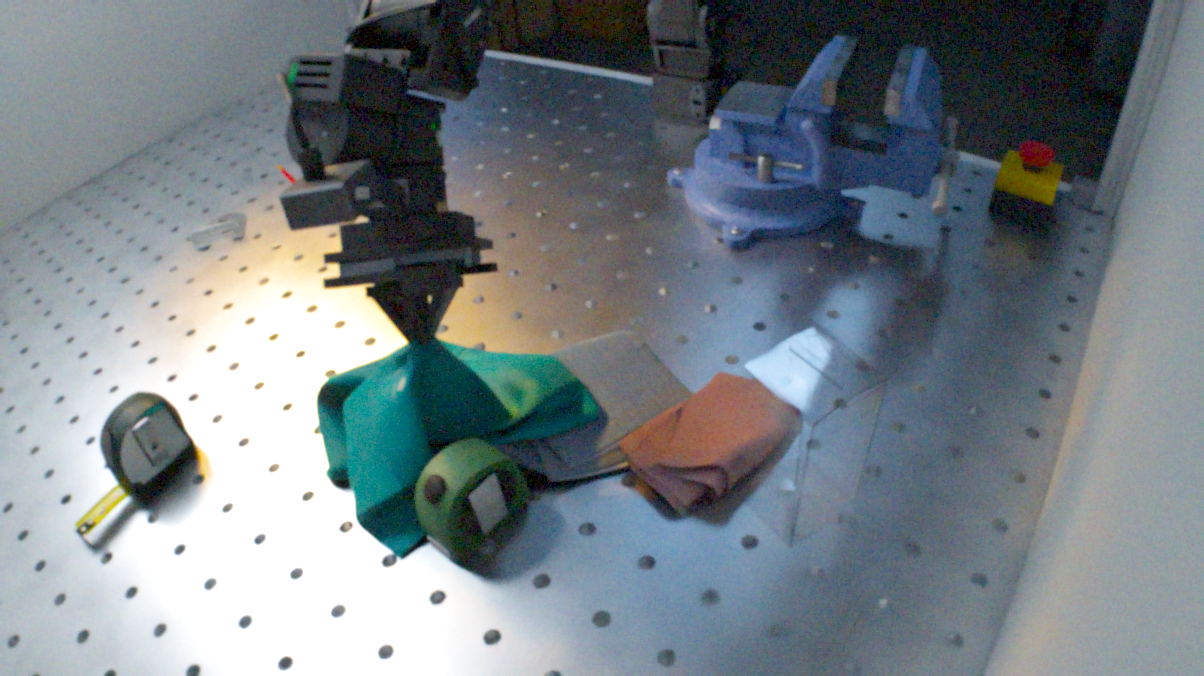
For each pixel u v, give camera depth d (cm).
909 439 54.2
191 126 116.6
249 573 48.6
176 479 55.6
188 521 52.2
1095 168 260.3
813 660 41.9
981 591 44.0
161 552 50.0
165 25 105.6
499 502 48.7
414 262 46.7
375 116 42.0
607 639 44.0
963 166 85.2
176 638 44.5
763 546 48.3
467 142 97.7
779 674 41.4
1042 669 26.1
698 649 43.1
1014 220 75.8
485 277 73.4
